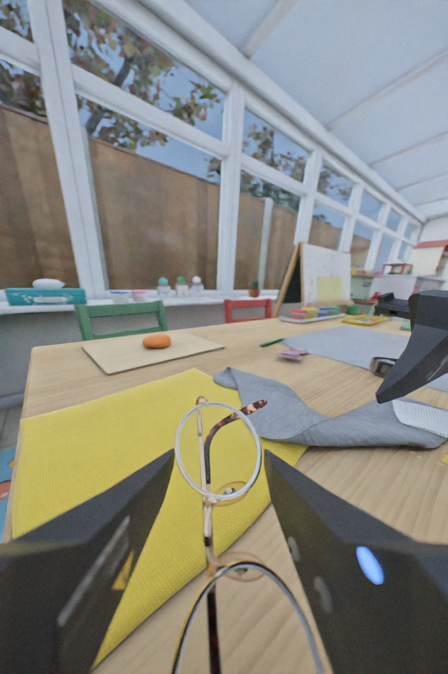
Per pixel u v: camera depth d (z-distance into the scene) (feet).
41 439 0.589
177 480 0.484
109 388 0.885
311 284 3.890
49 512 0.408
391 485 0.493
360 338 1.842
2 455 2.249
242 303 3.449
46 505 0.420
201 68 3.385
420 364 0.339
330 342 1.684
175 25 2.954
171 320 4.235
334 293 4.430
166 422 0.680
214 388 0.899
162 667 0.252
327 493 0.210
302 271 3.781
